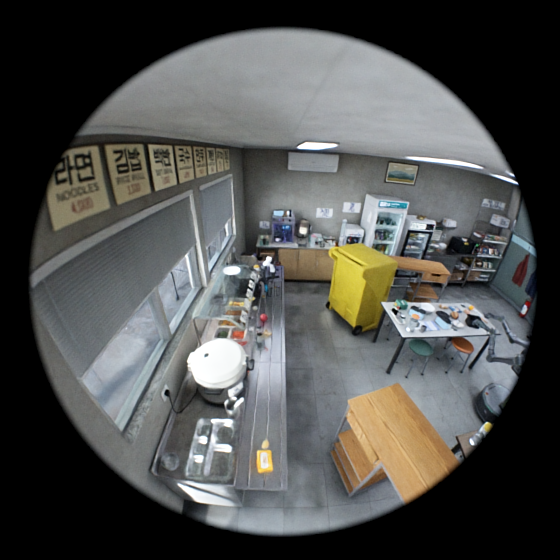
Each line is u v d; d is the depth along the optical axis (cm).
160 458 127.3
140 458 109.3
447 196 454.3
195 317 185.4
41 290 59.9
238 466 134.2
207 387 155.3
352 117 74.7
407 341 357.0
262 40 22.9
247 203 467.0
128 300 110.8
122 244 104.5
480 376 290.1
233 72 35.4
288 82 41.2
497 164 140.1
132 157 100.5
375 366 312.5
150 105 56.2
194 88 44.2
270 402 176.6
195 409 162.2
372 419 151.8
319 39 21.9
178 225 166.8
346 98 50.4
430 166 424.1
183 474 122.2
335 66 31.0
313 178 442.0
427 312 296.0
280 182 446.0
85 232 78.3
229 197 337.8
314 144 219.0
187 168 168.8
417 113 54.8
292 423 240.1
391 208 403.4
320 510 166.2
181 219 173.2
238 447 140.6
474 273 506.7
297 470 197.9
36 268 56.2
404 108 52.1
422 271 371.7
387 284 334.9
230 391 161.7
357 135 130.9
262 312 277.5
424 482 110.8
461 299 472.5
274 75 37.3
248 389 186.2
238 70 34.5
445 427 229.7
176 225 165.1
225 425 152.1
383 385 284.8
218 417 158.2
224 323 253.2
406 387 281.3
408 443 135.4
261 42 23.5
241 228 444.7
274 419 164.3
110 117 62.6
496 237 462.0
